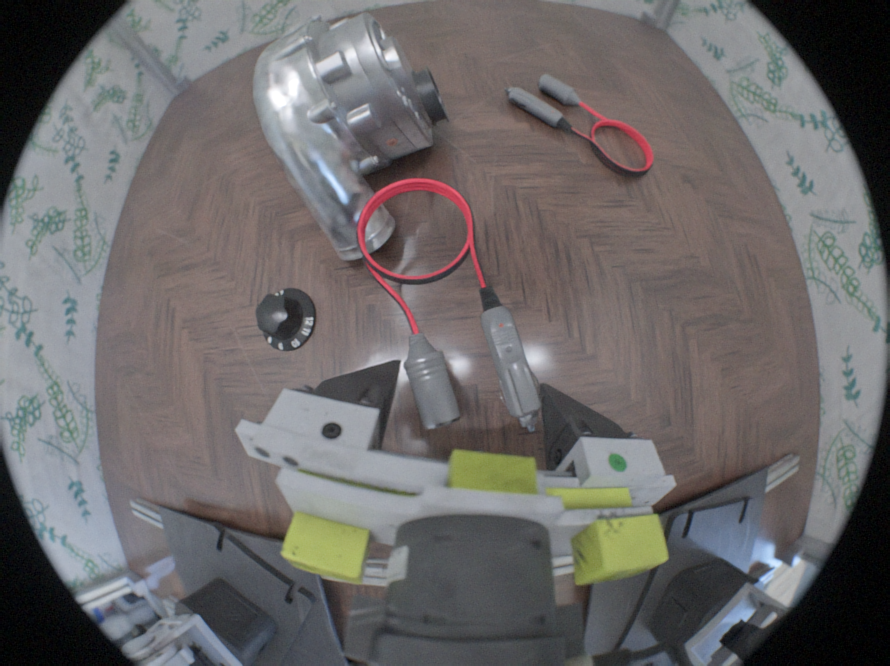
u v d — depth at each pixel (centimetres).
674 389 23.0
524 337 25.1
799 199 20.4
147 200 33.5
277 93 14.7
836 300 16.6
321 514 9.6
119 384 28.3
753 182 25.4
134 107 30.4
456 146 28.7
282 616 18.7
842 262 14.6
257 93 14.7
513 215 26.9
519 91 27.2
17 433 11.1
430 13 35.0
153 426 26.8
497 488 8.6
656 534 7.7
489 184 27.6
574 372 24.2
